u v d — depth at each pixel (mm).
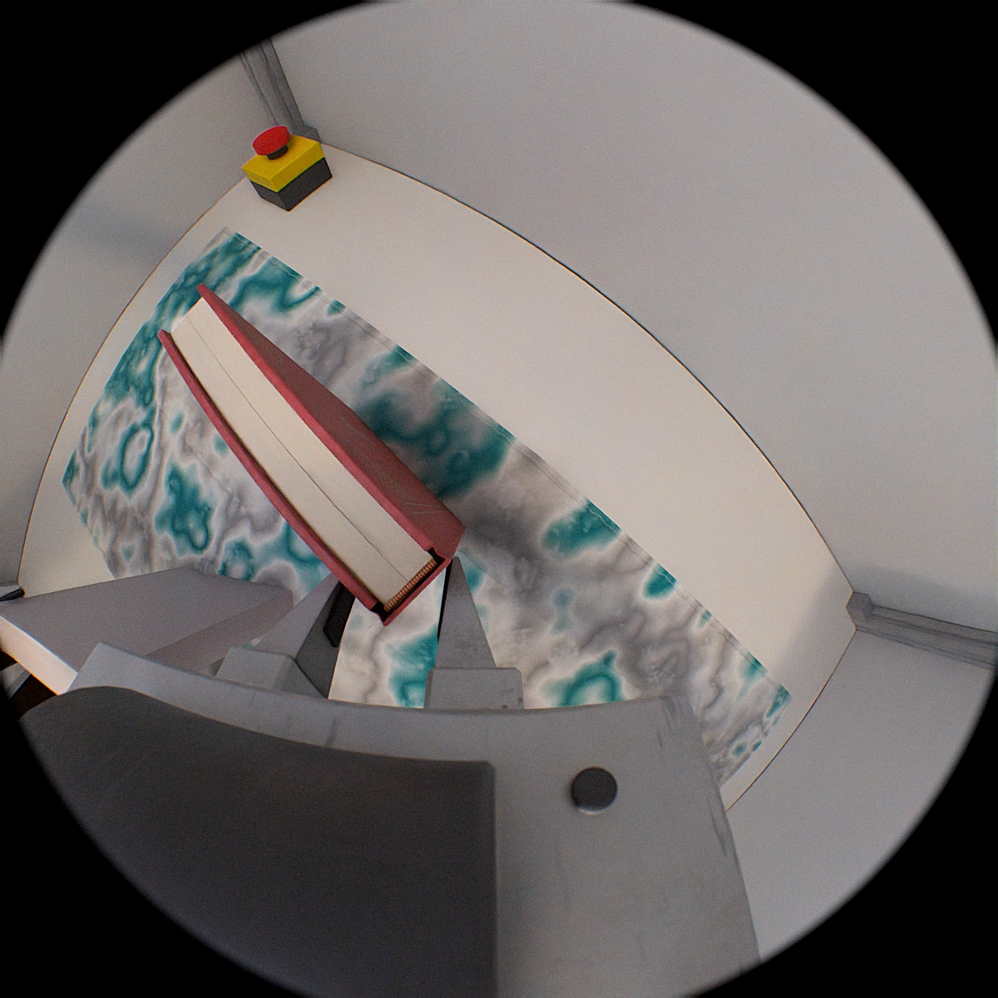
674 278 207
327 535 87
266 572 255
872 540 226
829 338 145
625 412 277
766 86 54
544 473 270
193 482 249
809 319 148
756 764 292
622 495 277
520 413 271
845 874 114
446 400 266
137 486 242
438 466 266
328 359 259
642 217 177
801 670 295
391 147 229
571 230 229
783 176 89
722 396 275
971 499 104
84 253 143
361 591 85
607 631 275
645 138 121
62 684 66
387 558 89
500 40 91
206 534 250
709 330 225
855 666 274
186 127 135
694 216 150
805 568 294
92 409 235
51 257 109
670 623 279
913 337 93
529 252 272
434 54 113
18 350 126
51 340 162
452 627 84
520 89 125
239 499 252
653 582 278
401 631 263
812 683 297
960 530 123
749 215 124
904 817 106
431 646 265
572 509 273
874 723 206
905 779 132
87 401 234
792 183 89
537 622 271
